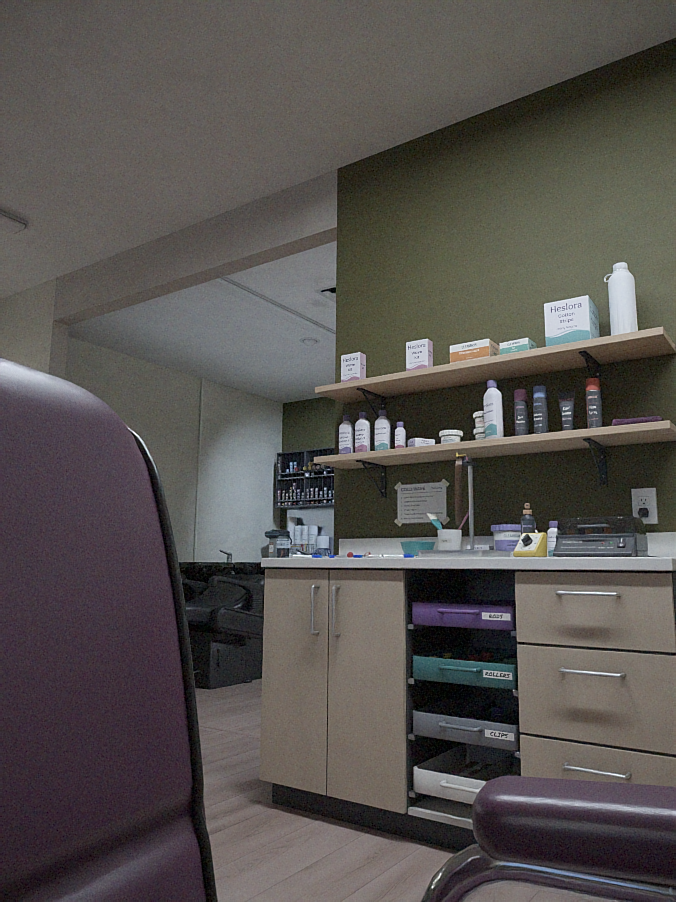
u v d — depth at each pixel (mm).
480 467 2701
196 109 2920
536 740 1945
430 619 2211
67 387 354
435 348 2891
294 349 6117
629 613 1853
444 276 2915
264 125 3022
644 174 2497
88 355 5973
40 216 3828
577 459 2491
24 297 4837
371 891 1832
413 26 2463
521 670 1996
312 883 1875
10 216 3793
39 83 2772
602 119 2617
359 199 3238
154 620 355
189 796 358
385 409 2983
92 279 4393
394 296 3047
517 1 2350
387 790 2184
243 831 2240
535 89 2780
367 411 3043
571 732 1895
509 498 2616
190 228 3911
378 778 2207
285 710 2451
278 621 2525
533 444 2406
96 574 329
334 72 2695
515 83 2747
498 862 378
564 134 2696
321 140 3124
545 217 2693
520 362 2470
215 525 7050
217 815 2382
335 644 2371
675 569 1830
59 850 280
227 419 7330
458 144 2968
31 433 316
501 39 2519
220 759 3076
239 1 2361
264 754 2477
